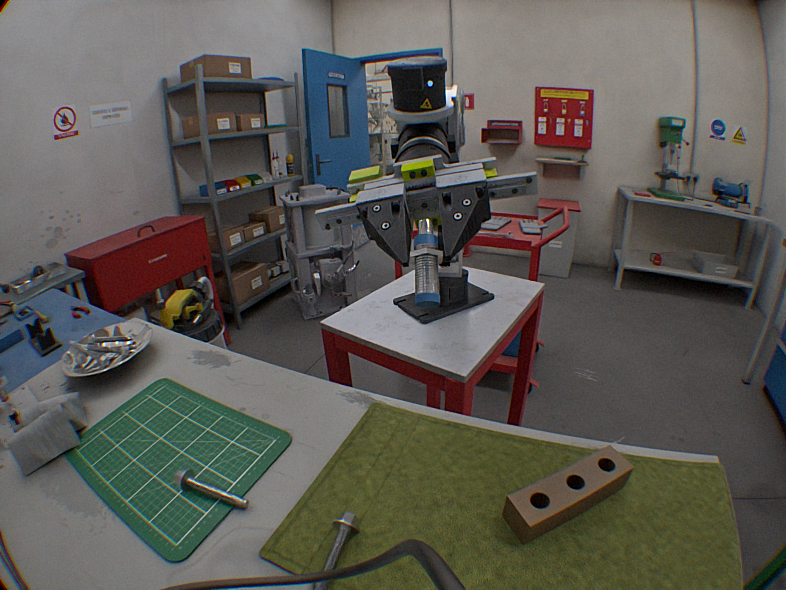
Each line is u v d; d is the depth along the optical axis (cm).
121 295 157.2
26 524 24.7
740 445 127.1
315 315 269.3
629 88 268.1
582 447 40.3
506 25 286.5
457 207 28.9
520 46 290.7
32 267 140.6
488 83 317.2
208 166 205.8
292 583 17.5
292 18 289.1
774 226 224.5
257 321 265.0
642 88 263.0
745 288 277.0
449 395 64.5
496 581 26.7
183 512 32.8
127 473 36.4
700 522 27.4
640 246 320.5
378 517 33.8
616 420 158.5
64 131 142.7
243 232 257.6
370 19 328.9
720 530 25.5
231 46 238.0
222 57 196.6
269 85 244.9
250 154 285.8
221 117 213.4
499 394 184.4
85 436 40.9
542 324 247.5
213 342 134.0
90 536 27.2
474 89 324.6
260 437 44.2
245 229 257.6
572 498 30.3
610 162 302.9
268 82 236.4
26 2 76.7
